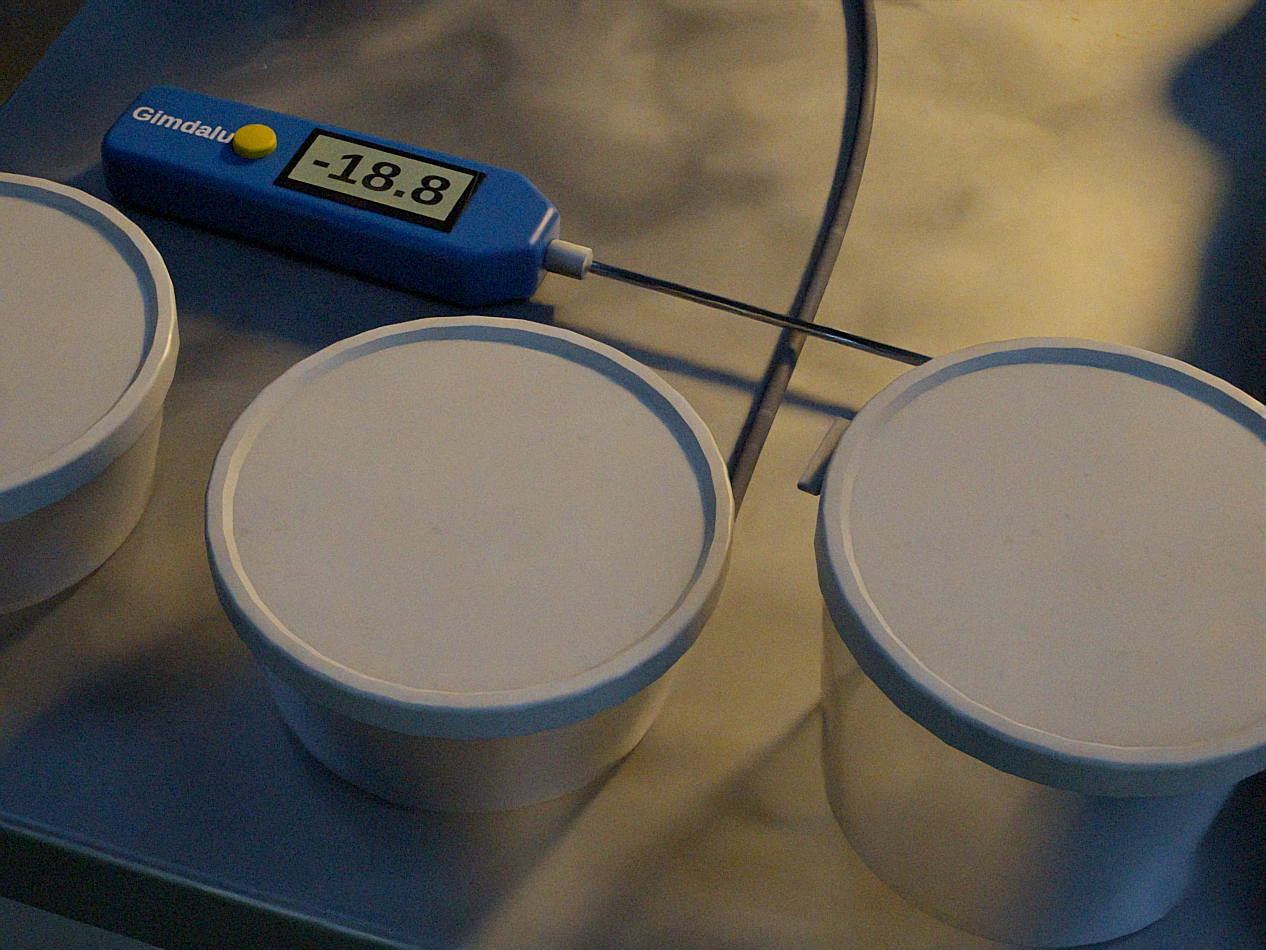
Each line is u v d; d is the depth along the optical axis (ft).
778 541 1.752
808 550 1.748
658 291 1.898
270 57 2.146
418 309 1.911
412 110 2.099
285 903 1.502
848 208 2.010
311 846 1.533
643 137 2.089
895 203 2.045
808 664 1.670
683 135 2.095
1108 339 1.936
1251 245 2.037
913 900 1.531
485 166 1.946
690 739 1.616
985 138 2.121
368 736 1.601
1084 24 2.265
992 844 1.567
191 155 1.935
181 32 2.168
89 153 2.032
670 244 1.987
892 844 1.563
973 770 1.611
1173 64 2.227
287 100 2.100
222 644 1.650
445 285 1.896
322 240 1.914
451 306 1.915
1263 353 1.936
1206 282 1.997
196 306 1.898
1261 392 1.902
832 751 1.616
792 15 2.241
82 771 1.563
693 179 2.051
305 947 1.523
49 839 1.527
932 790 1.596
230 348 1.865
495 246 1.875
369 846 1.537
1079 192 2.073
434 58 2.157
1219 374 1.914
